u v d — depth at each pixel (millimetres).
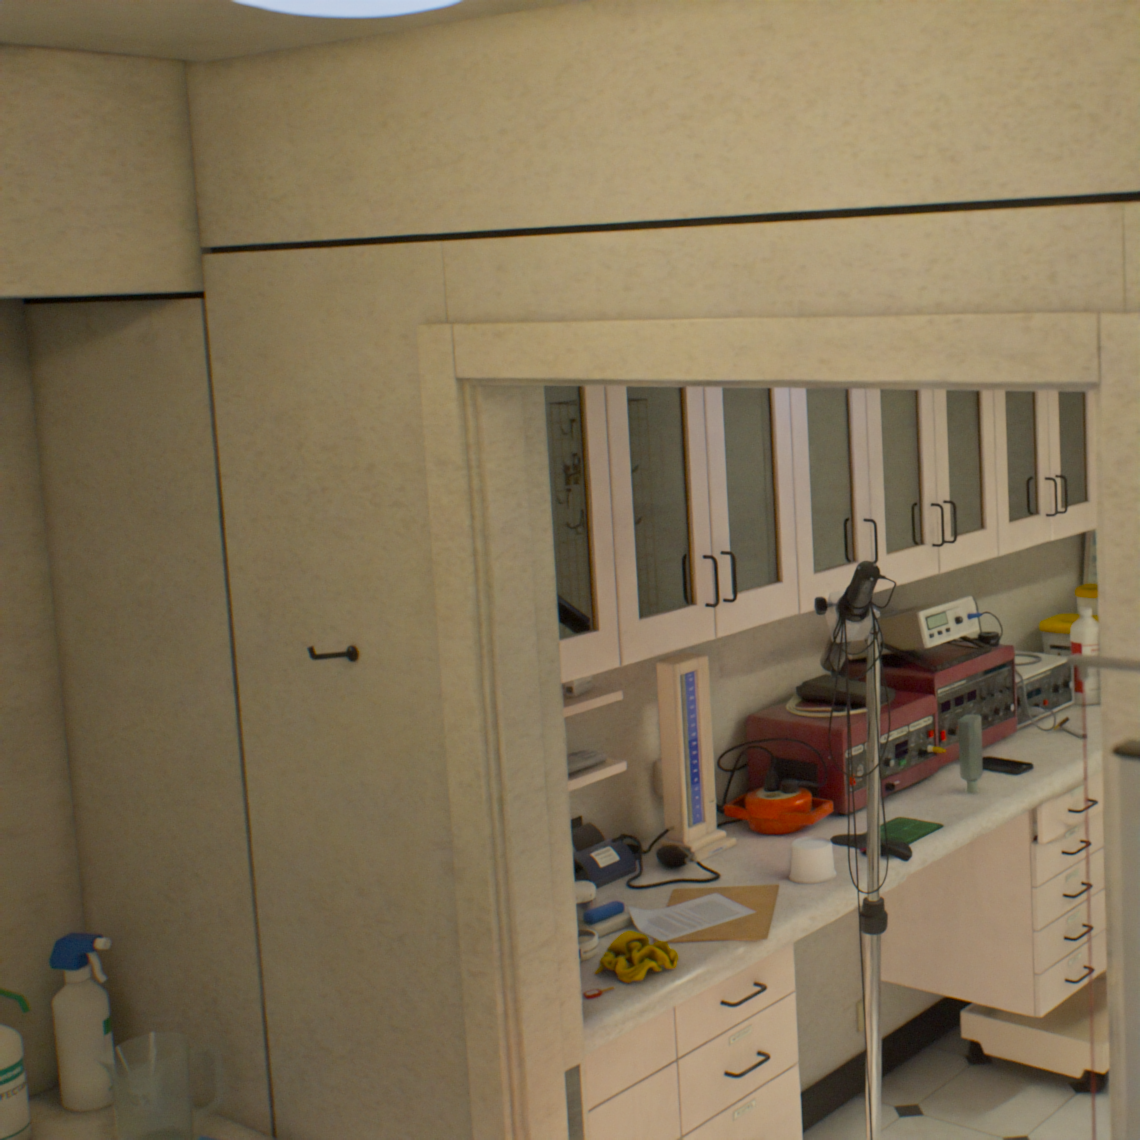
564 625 3181
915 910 4408
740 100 1806
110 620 2583
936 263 1695
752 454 3677
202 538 2429
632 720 3756
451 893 2220
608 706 3693
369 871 2309
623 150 1905
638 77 1880
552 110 1957
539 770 2195
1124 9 1552
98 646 2610
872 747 3182
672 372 1888
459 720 2153
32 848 2653
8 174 2134
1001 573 5033
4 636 2604
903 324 1711
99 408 2532
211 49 2179
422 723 2212
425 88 2068
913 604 4655
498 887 2168
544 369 1996
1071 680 4812
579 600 3246
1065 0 1583
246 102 2259
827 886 3472
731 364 1840
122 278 2263
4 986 2624
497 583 2125
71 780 2699
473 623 2121
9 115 2132
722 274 1848
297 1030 2444
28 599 2633
